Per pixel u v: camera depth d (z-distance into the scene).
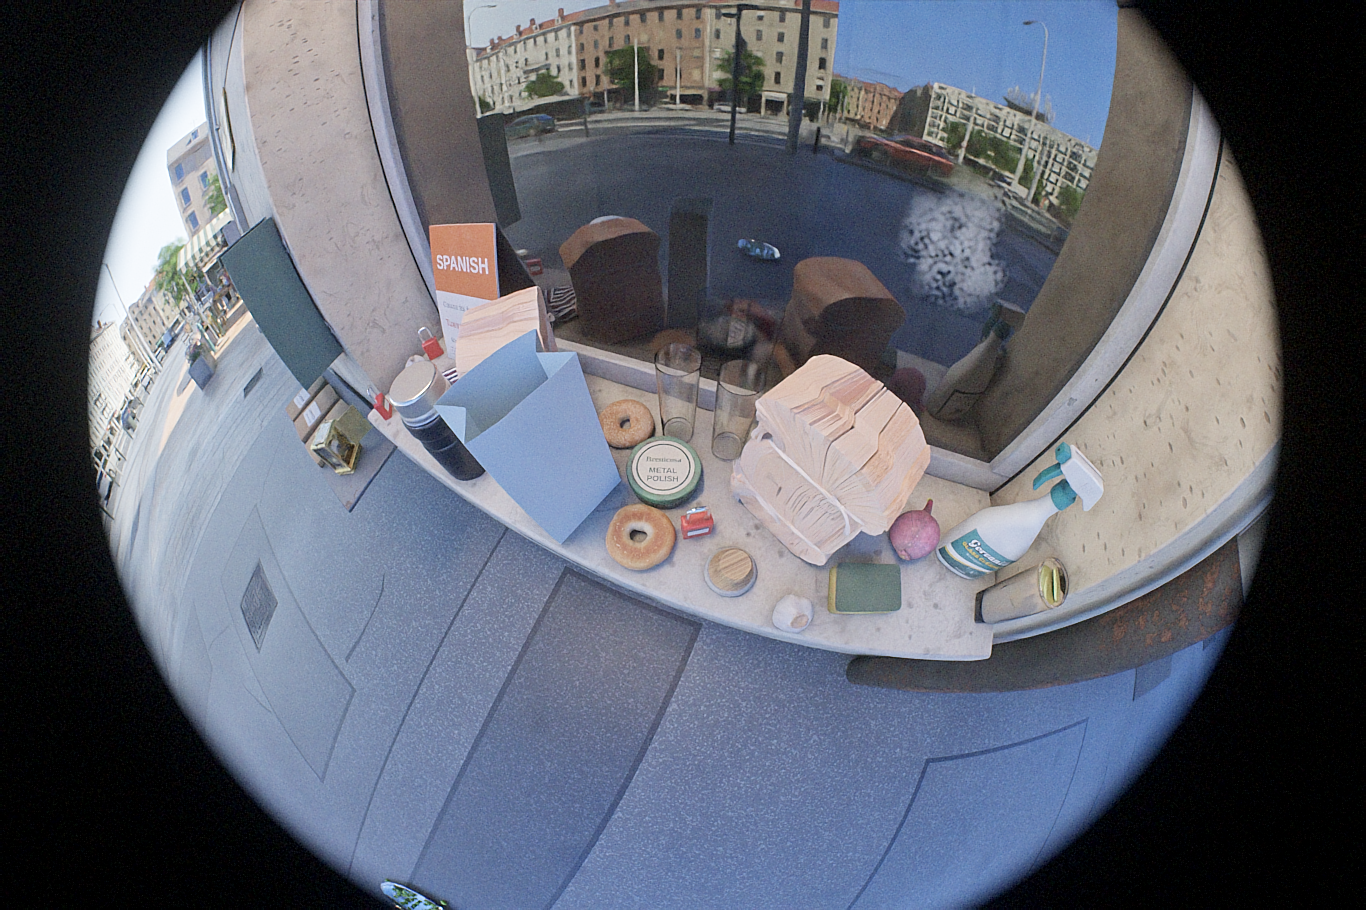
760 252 1.324
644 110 1.009
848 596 0.331
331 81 0.172
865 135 1.098
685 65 0.832
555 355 0.289
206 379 1.608
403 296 0.558
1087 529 0.195
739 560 0.351
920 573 0.365
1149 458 0.120
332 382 0.803
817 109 0.821
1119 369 0.191
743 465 0.394
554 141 1.100
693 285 1.570
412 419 0.340
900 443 0.265
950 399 1.094
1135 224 0.195
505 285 1.193
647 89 0.938
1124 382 0.178
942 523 0.412
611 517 0.434
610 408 0.526
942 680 0.415
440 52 0.457
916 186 1.160
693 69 0.838
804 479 0.307
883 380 1.748
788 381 0.315
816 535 0.334
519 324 0.354
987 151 0.823
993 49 0.473
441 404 0.253
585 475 0.382
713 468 0.489
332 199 0.313
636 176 1.243
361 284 0.447
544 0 0.599
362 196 0.372
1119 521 0.145
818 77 0.732
